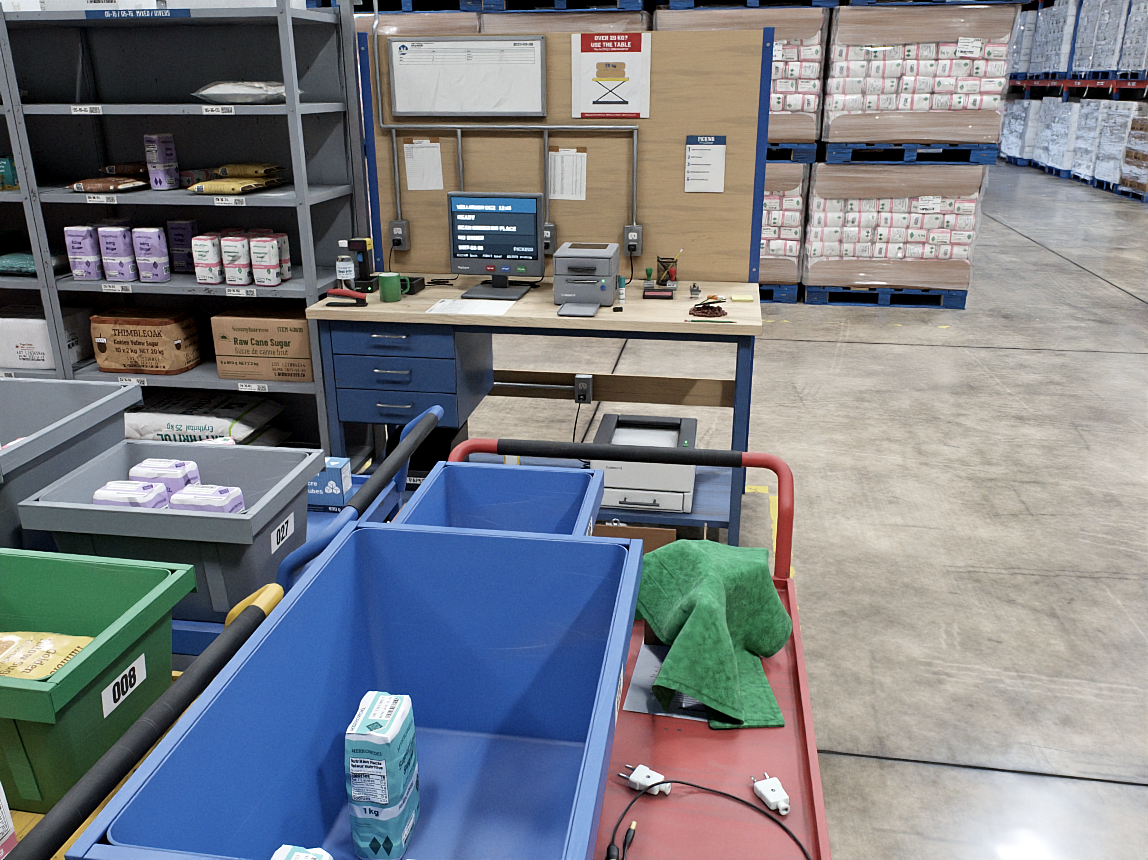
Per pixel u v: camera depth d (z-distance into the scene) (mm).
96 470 1700
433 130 3786
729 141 3615
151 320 3786
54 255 3903
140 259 3688
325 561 1178
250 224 4039
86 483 1673
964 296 7316
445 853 1119
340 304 3404
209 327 4236
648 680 1444
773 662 1489
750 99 3553
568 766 1260
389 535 1265
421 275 3946
